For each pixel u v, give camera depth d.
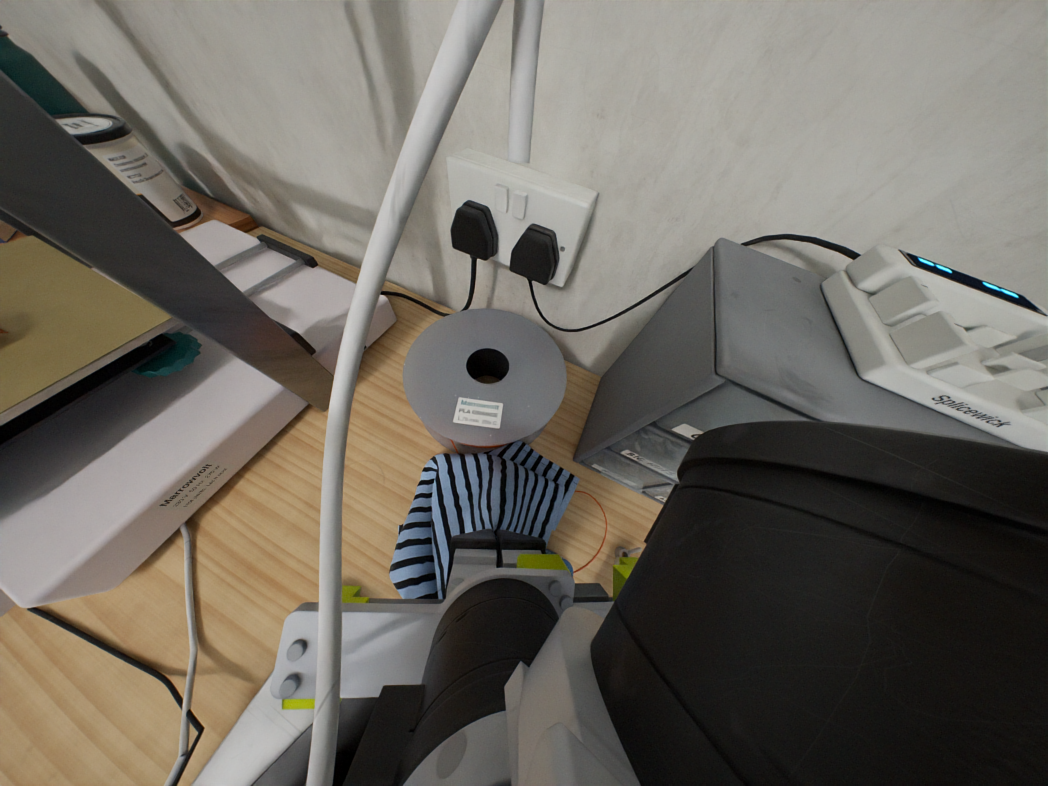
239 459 0.240
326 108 0.253
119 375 0.197
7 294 0.191
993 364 0.112
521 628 0.069
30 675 0.167
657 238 0.219
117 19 0.271
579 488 0.292
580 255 0.264
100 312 0.194
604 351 0.363
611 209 0.218
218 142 0.363
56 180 0.095
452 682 0.057
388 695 0.060
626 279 0.263
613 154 0.187
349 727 0.163
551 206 0.204
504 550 0.128
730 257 0.163
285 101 0.266
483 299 0.389
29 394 0.155
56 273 0.208
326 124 0.267
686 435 0.162
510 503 0.207
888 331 0.117
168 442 0.209
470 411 0.252
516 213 0.217
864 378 0.114
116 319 0.192
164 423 0.216
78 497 0.181
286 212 0.431
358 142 0.269
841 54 0.117
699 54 0.135
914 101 0.118
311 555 0.227
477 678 0.055
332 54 0.212
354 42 0.198
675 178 0.182
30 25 0.336
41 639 0.176
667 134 0.166
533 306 0.355
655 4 0.129
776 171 0.157
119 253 0.116
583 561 0.254
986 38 0.100
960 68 0.107
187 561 0.208
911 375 0.104
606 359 0.375
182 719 0.156
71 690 0.166
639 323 0.299
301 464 0.265
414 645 0.085
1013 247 0.137
